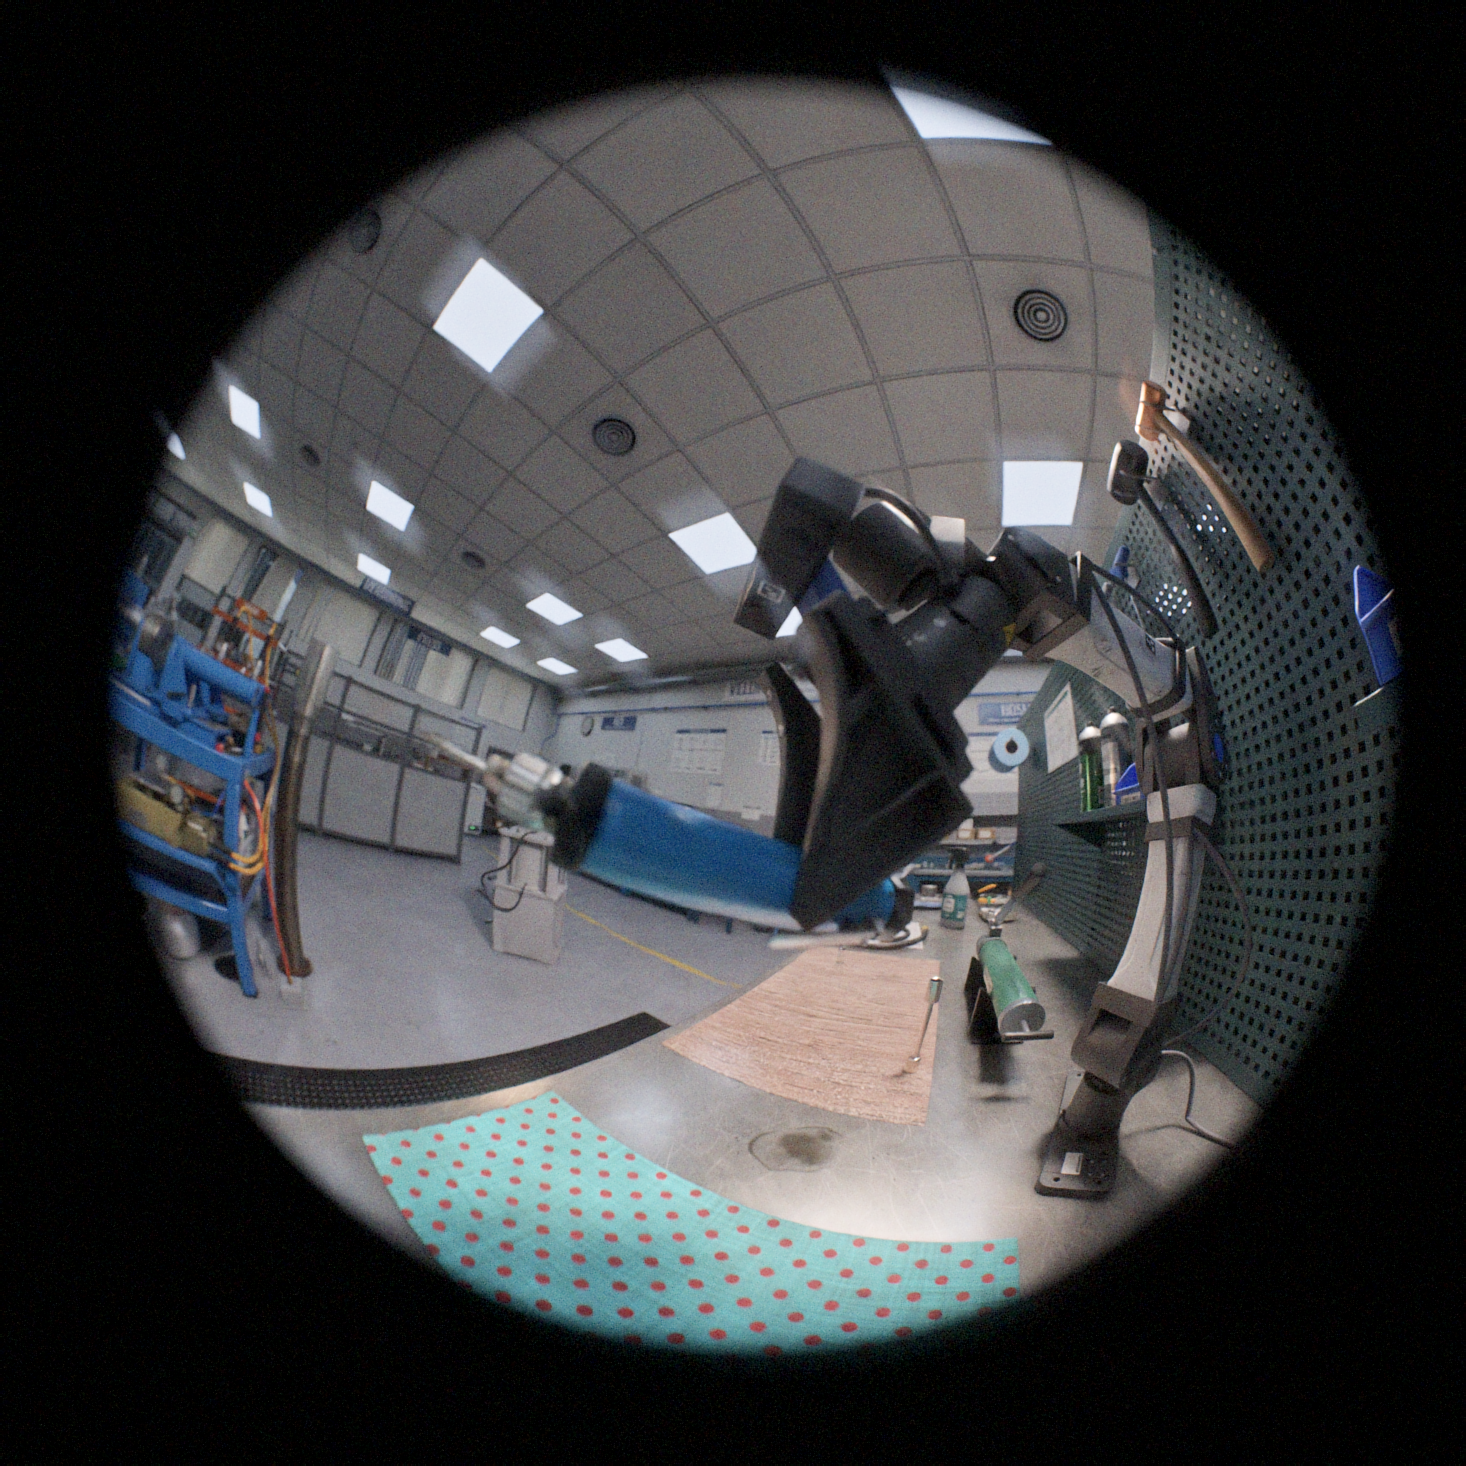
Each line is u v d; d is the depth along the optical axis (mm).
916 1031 346
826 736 132
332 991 397
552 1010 1182
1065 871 716
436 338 610
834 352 1063
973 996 418
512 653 5218
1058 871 771
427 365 750
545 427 1486
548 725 6620
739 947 2770
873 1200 73
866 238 441
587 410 1420
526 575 3088
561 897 2087
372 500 1613
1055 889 763
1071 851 700
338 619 2764
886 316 812
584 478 1952
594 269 579
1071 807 750
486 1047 710
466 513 2117
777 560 155
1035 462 1298
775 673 191
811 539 133
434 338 603
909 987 505
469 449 1501
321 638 2521
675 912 3596
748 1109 201
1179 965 90
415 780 2603
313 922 636
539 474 1863
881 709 133
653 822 109
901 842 130
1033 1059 205
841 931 125
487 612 3859
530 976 1428
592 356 1075
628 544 2661
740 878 117
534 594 3444
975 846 2850
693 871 110
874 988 514
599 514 2312
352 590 2896
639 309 847
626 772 4723
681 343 1063
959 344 836
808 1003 459
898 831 131
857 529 191
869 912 142
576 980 1576
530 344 904
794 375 1227
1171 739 170
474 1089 458
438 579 3042
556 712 6775
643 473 1941
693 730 4857
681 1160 121
